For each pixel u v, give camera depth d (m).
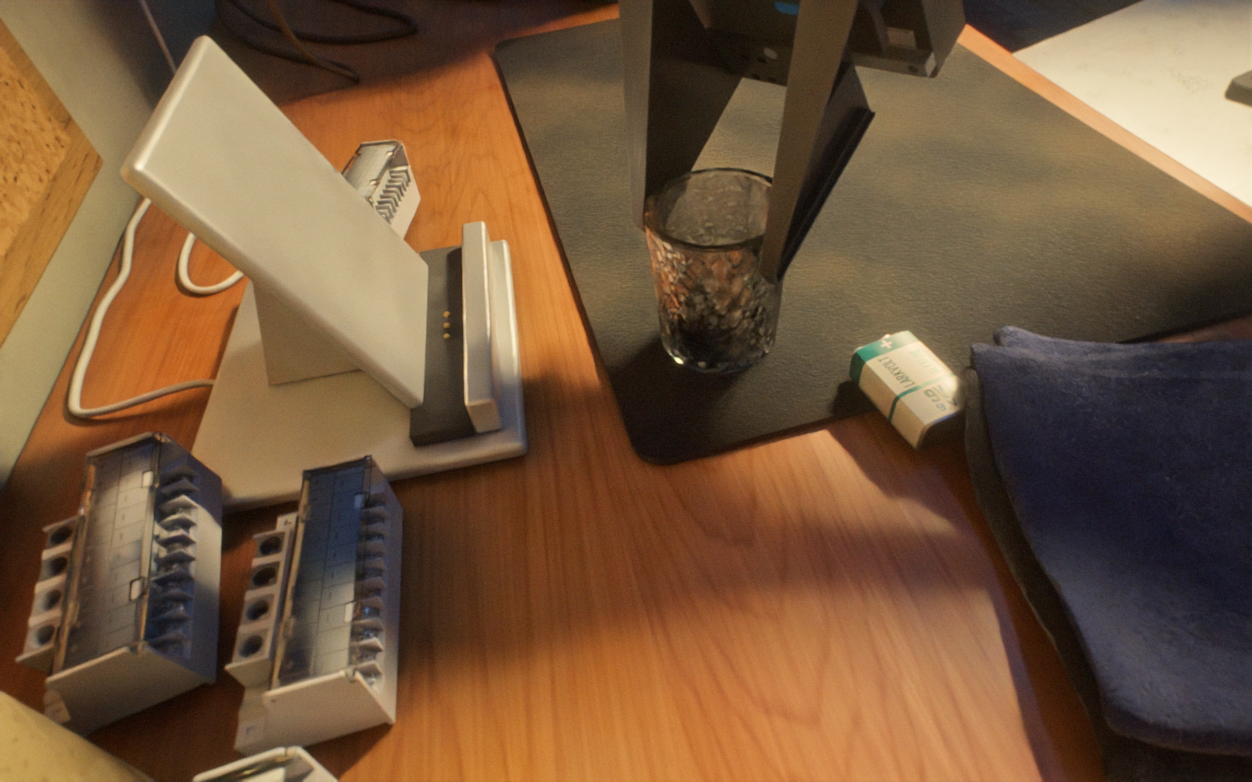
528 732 0.231
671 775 0.219
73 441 0.337
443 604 0.263
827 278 0.363
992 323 0.331
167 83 0.574
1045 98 0.459
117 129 0.486
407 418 0.313
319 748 0.235
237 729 0.241
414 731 0.235
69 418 0.347
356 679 0.212
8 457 0.333
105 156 0.464
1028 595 0.238
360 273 0.309
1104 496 0.250
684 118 0.300
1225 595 0.225
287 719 0.219
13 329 0.354
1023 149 0.424
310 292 0.270
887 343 0.302
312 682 0.209
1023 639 0.238
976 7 2.395
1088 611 0.215
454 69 0.585
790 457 0.294
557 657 0.246
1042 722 0.222
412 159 0.492
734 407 0.310
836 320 0.342
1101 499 0.250
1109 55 0.635
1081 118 0.446
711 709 0.231
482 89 0.557
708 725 0.227
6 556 0.297
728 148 0.459
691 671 0.239
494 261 0.387
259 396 0.330
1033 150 0.422
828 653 0.239
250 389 0.334
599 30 0.603
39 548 0.298
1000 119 0.448
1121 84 0.602
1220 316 0.322
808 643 0.242
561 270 0.394
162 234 0.450
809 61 0.232
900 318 0.339
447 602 0.264
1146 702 0.199
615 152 0.468
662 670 0.240
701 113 0.307
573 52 0.579
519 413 0.310
